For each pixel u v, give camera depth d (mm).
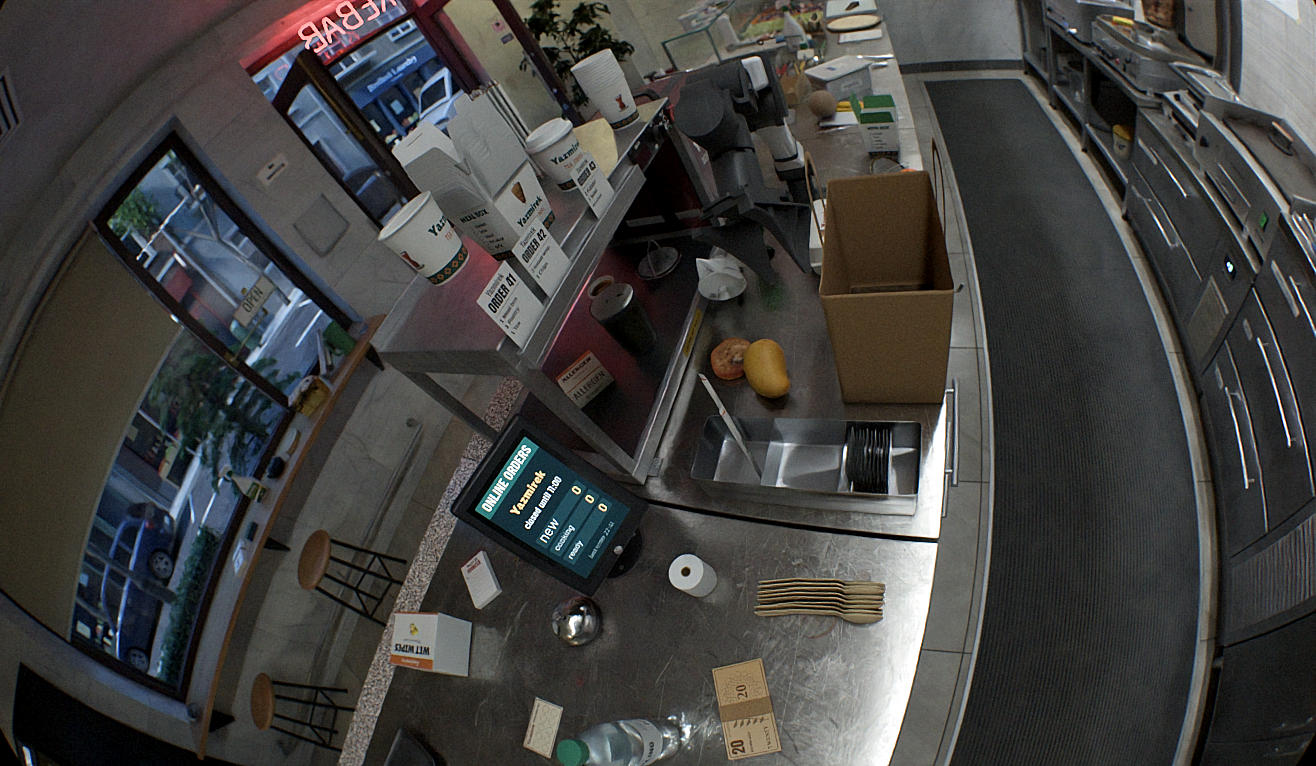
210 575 1425
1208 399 759
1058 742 634
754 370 733
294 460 1653
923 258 701
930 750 834
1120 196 1479
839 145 1120
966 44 2546
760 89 679
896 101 1156
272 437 1855
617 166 670
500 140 504
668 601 615
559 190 704
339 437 2062
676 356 843
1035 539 1047
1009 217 1776
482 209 536
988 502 1196
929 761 813
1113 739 519
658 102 793
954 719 860
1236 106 414
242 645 1382
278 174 1650
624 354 901
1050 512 1062
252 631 1456
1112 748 502
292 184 1733
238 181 1466
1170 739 364
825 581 508
